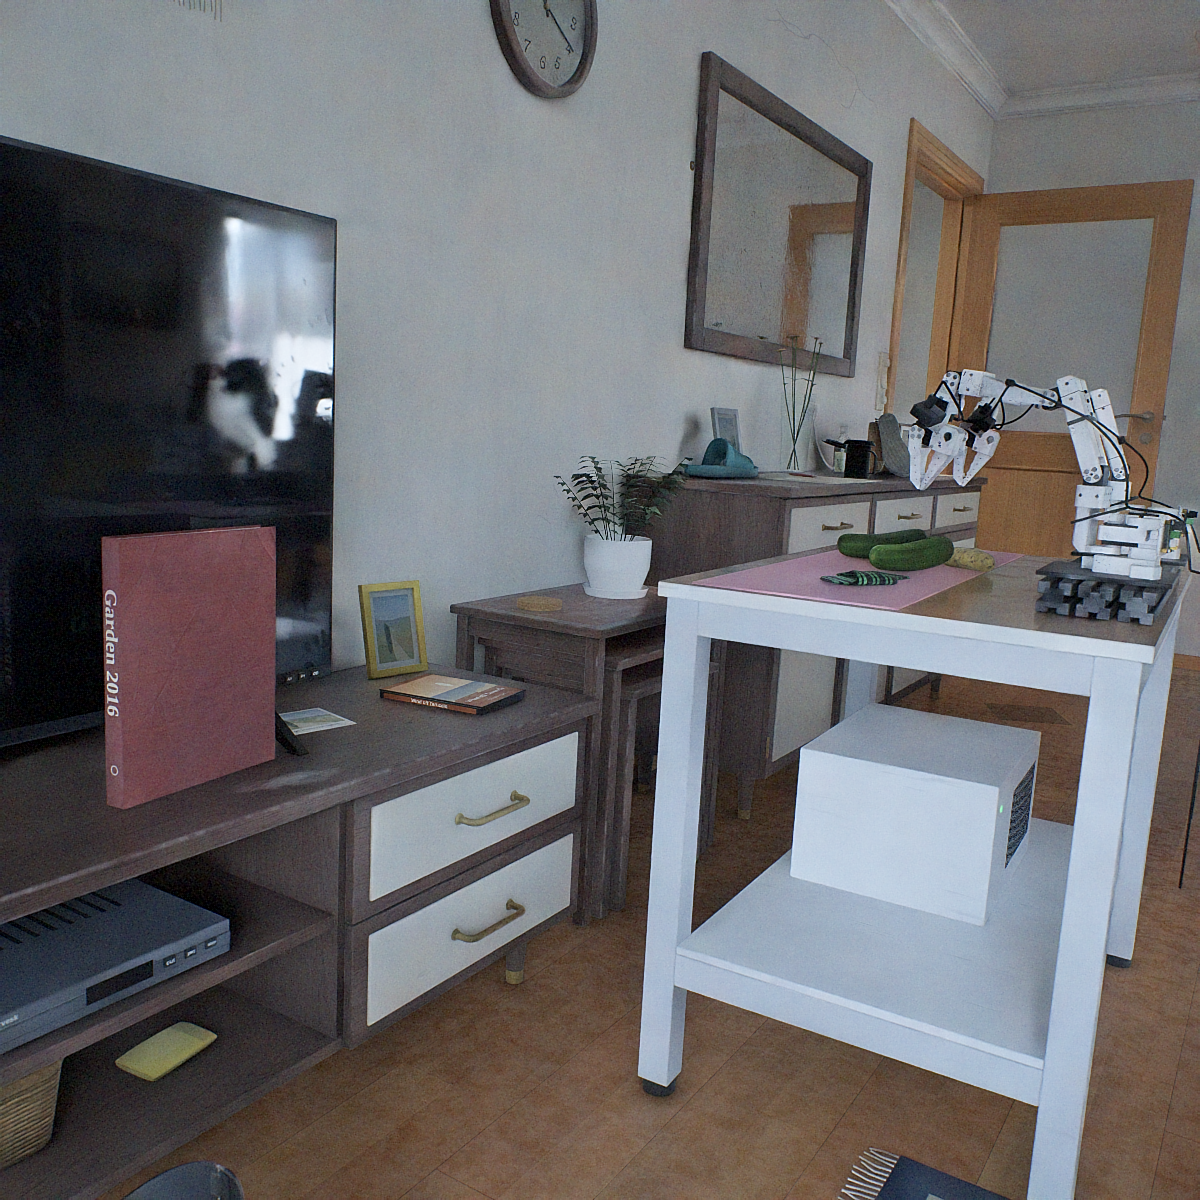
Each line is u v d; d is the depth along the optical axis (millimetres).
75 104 1448
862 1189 1389
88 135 1469
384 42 1889
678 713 1477
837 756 1716
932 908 1666
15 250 1140
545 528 2481
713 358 3061
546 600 2175
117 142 1504
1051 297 4825
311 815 1400
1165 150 4752
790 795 2902
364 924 1414
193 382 1341
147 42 1522
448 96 2038
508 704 1730
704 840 2469
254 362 1414
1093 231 4704
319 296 1491
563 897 1815
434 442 2129
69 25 1428
